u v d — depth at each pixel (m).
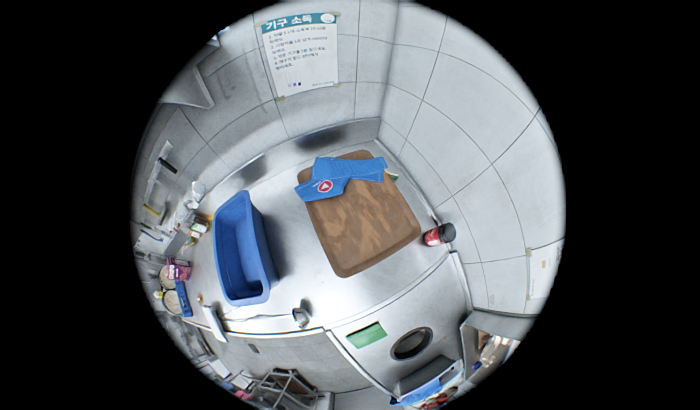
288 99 0.257
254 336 0.214
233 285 0.253
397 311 0.314
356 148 0.578
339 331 0.285
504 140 0.077
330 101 0.332
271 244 0.401
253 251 0.267
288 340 0.749
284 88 0.211
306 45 0.098
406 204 0.410
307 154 0.514
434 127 0.270
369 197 0.434
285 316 0.290
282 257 0.385
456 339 0.188
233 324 0.221
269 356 0.548
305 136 0.421
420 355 0.195
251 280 0.335
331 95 0.309
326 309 0.322
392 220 0.404
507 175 0.104
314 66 0.178
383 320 0.302
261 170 0.443
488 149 0.135
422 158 0.398
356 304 0.331
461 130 0.188
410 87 0.237
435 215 0.434
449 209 0.362
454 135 0.219
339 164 0.452
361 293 0.347
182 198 0.201
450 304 0.294
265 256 0.332
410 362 0.183
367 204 0.424
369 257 0.360
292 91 0.234
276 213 0.447
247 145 0.316
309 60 0.152
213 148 0.215
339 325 0.297
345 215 0.409
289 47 0.085
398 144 0.485
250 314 0.272
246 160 0.366
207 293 0.251
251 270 0.351
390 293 0.344
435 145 0.309
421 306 0.312
